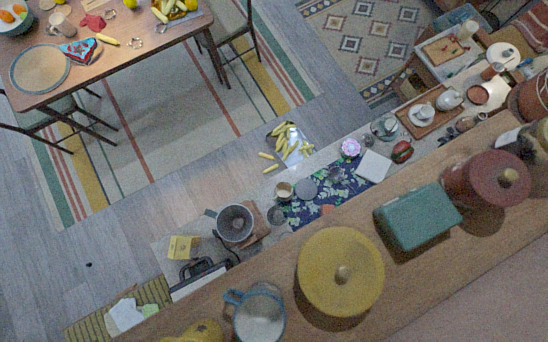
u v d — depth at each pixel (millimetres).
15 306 1767
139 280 1796
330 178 1007
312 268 403
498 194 401
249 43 2221
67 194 1937
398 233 425
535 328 307
